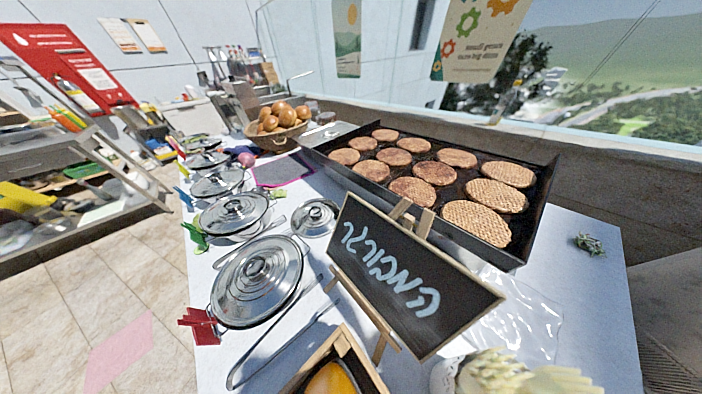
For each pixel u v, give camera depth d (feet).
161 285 3.847
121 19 6.830
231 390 0.741
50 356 3.000
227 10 8.628
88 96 6.994
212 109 8.834
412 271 0.588
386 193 1.168
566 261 1.100
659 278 1.943
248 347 0.890
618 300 0.921
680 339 1.884
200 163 2.097
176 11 7.617
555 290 0.980
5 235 4.448
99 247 4.867
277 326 0.951
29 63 6.061
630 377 0.716
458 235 0.882
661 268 1.919
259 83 9.812
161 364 2.801
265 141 2.391
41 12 5.801
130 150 8.820
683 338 1.866
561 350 0.793
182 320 0.734
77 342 3.130
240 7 8.881
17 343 3.192
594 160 3.037
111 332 3.211
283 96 3.984
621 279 0.997
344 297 1.038
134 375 2.723
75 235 5.326
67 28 6.196
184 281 3.878
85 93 6.921
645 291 2.050
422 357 0.594
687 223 2.672
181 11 7.707
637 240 3.146
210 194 1.608
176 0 7.473
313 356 0.607
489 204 1.051
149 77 8.041
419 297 0.579
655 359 2.064
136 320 3.332
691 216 2.617
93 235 5.264
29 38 5.853
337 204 1.674
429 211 0.544
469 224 0.947
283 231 1.352
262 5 8.594
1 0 5.336
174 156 8.840
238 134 3.682
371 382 0.746
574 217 1.356
